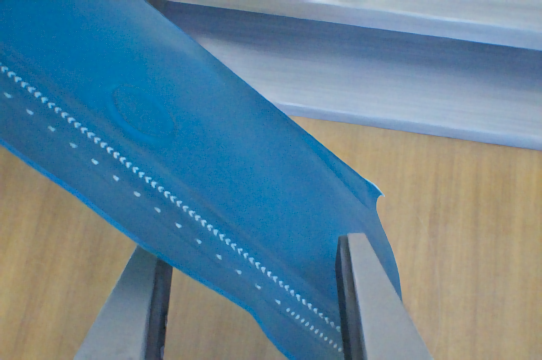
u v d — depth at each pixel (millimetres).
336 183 284
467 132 465
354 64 480
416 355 131
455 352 423
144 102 201
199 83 236
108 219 137
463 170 468
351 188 305
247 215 196
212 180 196
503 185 464
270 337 143
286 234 204
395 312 140
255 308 143
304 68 479
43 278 441
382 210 458
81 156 157
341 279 153
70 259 446
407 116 465
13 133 140
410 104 469
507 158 471
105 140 172
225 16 495
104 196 145
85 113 175
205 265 149
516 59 481
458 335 427
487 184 464
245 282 163
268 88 474
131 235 137
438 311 433
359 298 143
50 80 178
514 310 433
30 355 423
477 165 469
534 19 358
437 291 437
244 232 187
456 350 424
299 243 205
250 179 211
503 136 462
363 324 137
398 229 453
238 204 197
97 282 440
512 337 427
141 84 206
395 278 248
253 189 208
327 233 221
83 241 450
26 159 134
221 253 168
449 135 472
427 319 431
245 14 496
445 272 442
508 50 484
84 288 439
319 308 182
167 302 154
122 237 451
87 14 215
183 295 437
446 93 472
